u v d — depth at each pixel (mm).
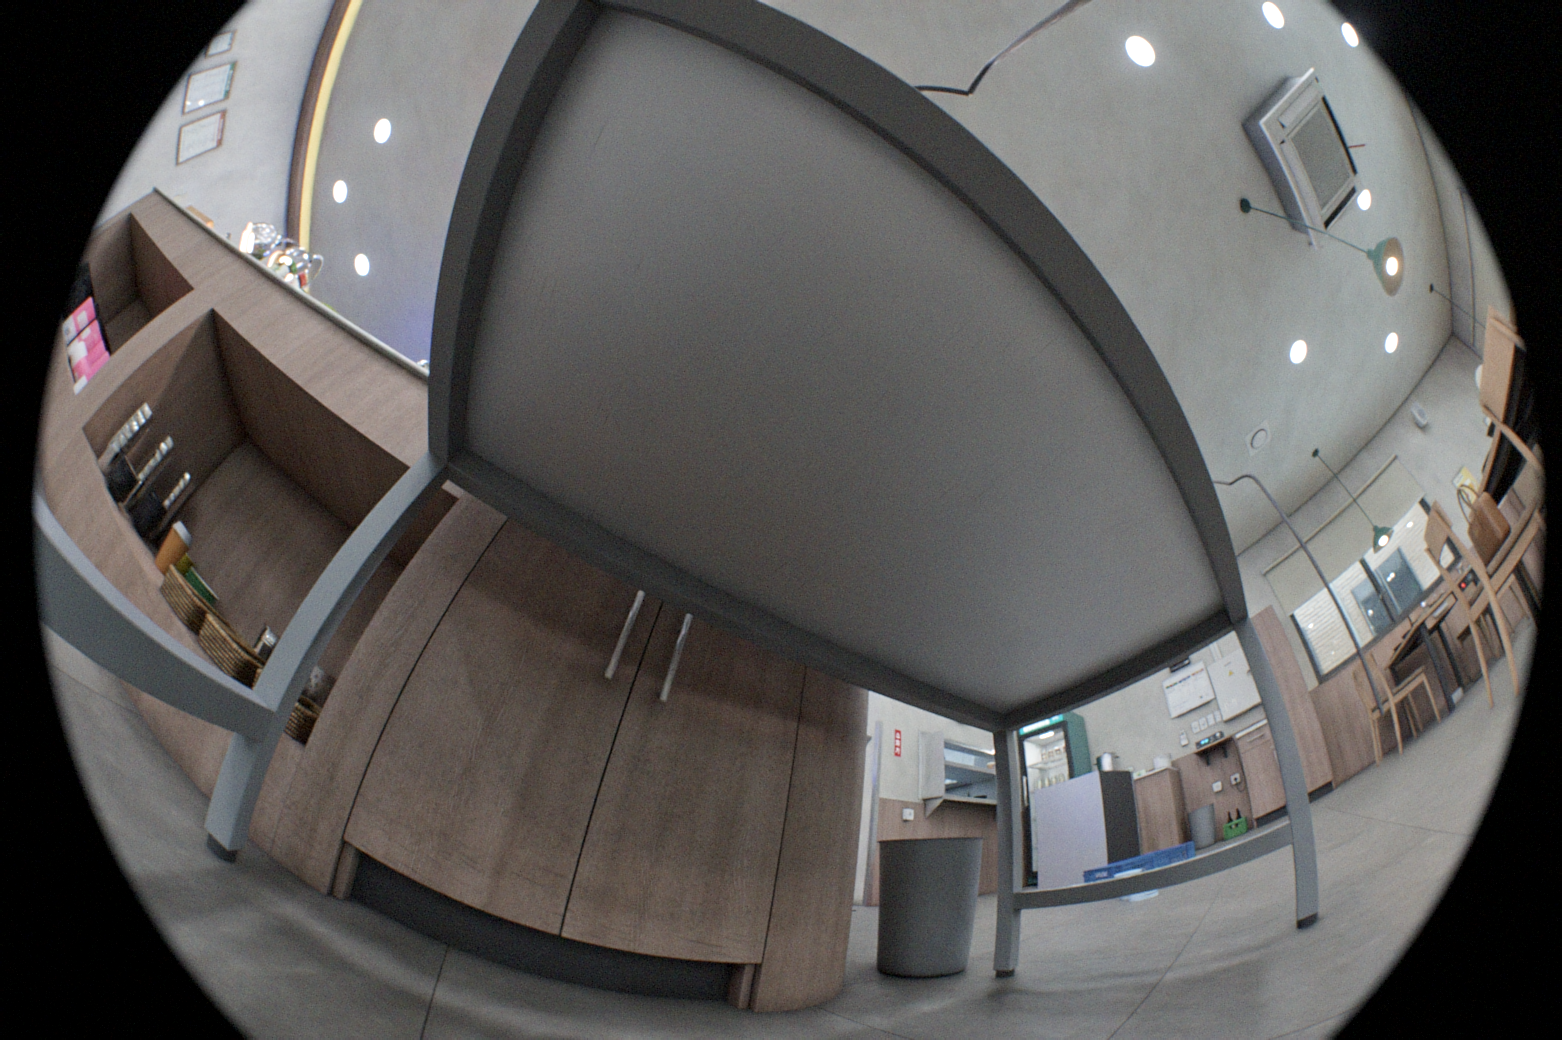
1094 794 2047
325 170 1229
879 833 2520
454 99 1202
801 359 400
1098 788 2045
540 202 294
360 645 396
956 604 642
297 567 639
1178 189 1224
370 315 2339
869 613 685
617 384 442
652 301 370
